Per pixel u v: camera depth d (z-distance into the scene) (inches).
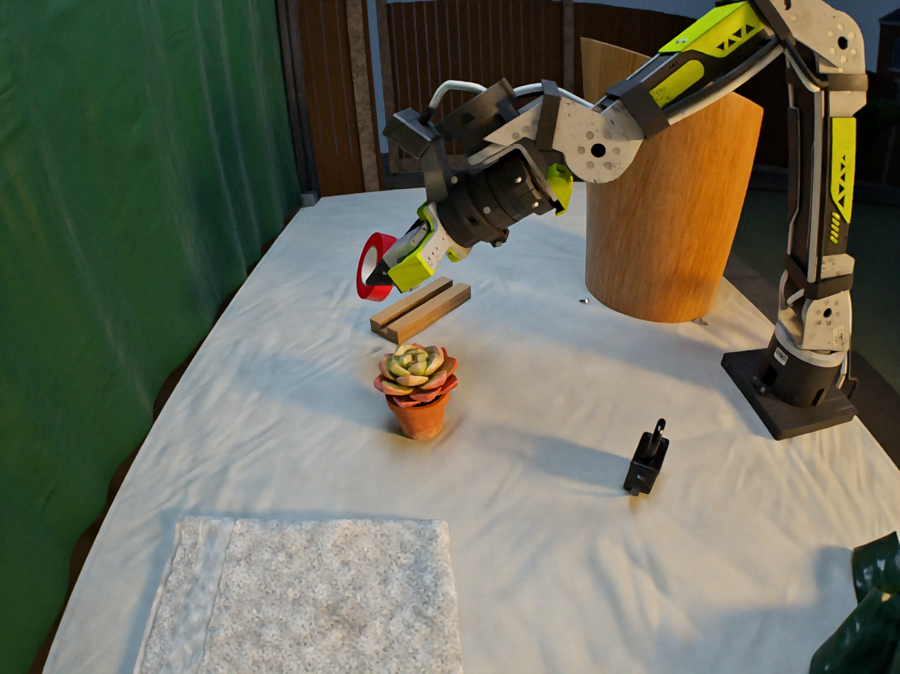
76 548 20.78
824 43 8.69
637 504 13.87
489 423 17.78
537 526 13.61
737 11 9.06
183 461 16.23
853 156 10.32
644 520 13.29
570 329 23.04
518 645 10.24
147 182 18.44
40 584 9.20
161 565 12.05
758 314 23.25
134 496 14.47
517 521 13.84
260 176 34.16
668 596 10.84
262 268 31.94
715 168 17.52
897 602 6.62
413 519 14.13
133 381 17.26
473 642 10.42
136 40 15.48
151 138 18.22
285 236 37.37
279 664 9.22
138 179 17.79
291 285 29.13
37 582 9.09
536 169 13.67
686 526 12.80
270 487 15.29
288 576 11.63
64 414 12.83
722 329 22.20
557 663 9.66
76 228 13.87
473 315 24.67
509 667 9.71
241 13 26.97
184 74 20.94
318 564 12.01
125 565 11.80
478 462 16.12
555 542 13.03
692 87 10.83
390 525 13.18
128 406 16.42
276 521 13.27
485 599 11.56
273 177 36.52
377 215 40.02
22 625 7.87
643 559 12.07
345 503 14.73
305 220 40.61
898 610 6.50
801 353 14.89
